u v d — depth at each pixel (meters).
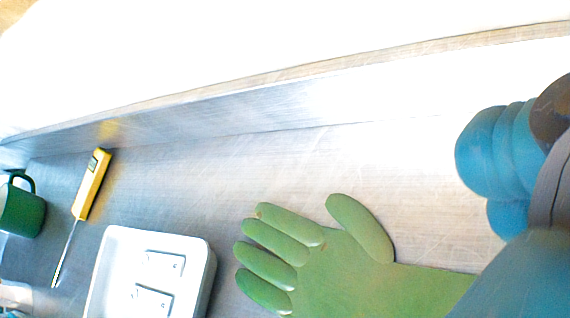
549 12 0.229
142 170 0.619
